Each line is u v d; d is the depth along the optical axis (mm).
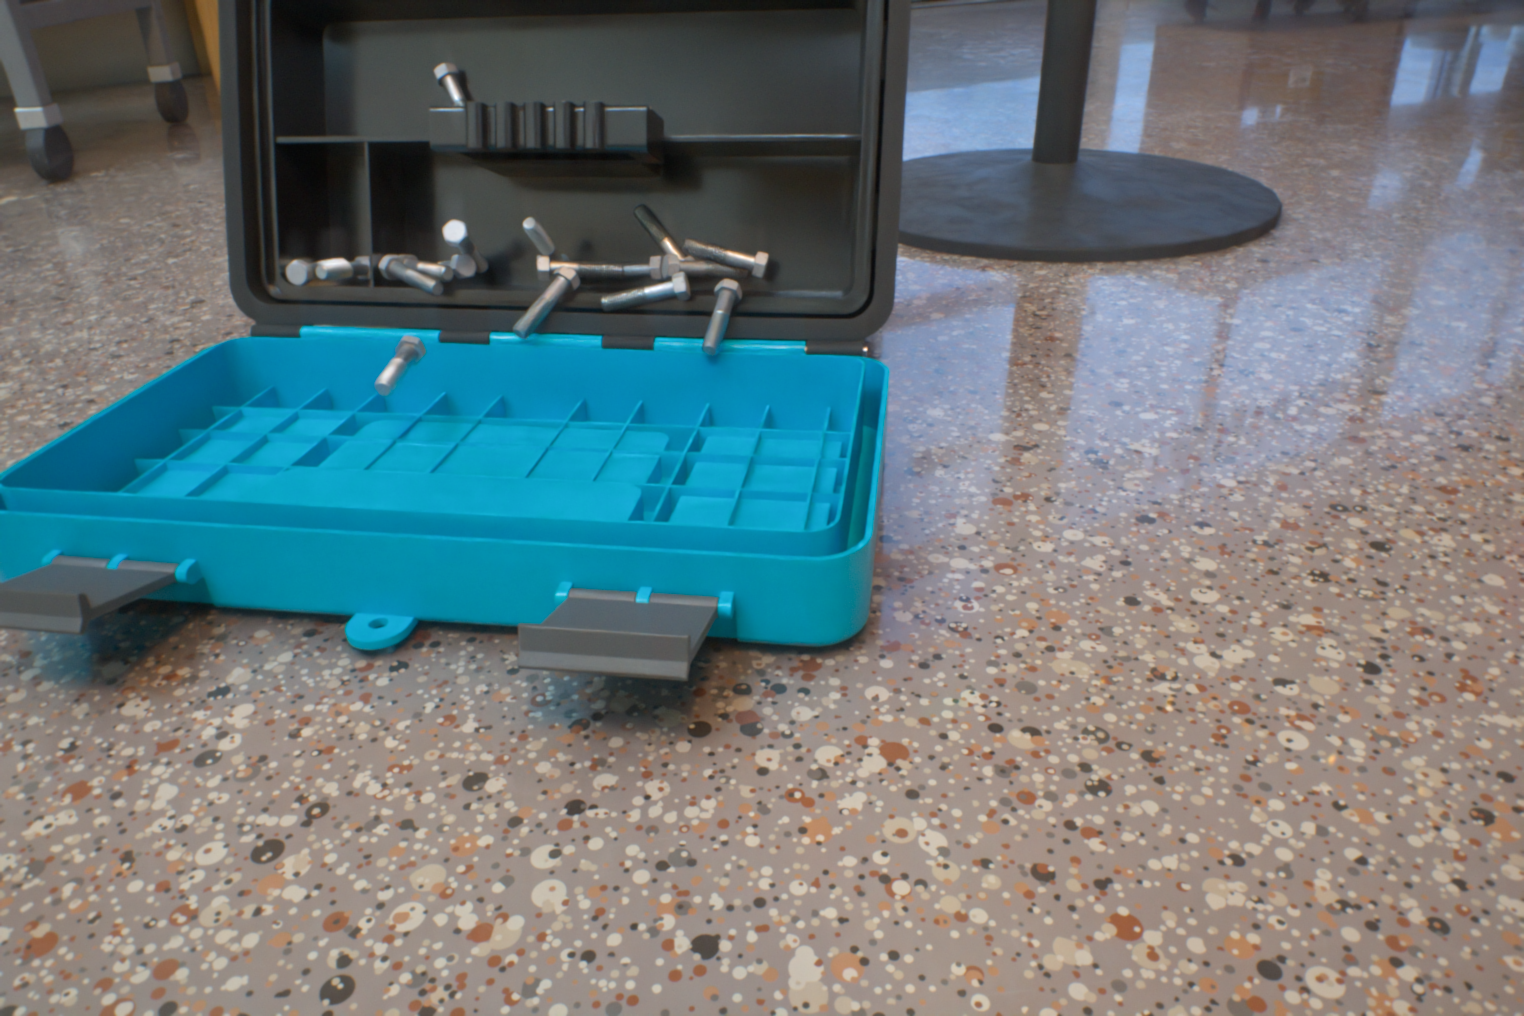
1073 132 988
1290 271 824
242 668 424
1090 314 754
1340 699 386
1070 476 543
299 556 429
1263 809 341
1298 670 401
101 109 1881
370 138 627
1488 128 1321
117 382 701
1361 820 335
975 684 400
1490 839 325
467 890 323
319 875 330
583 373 596
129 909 320
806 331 588
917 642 424
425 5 637
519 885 324
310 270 642
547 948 304
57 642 444
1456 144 1237
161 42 1603
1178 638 421
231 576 440
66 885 328
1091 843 331
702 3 618
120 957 304
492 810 351
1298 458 552
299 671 421
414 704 401
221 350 613
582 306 616
